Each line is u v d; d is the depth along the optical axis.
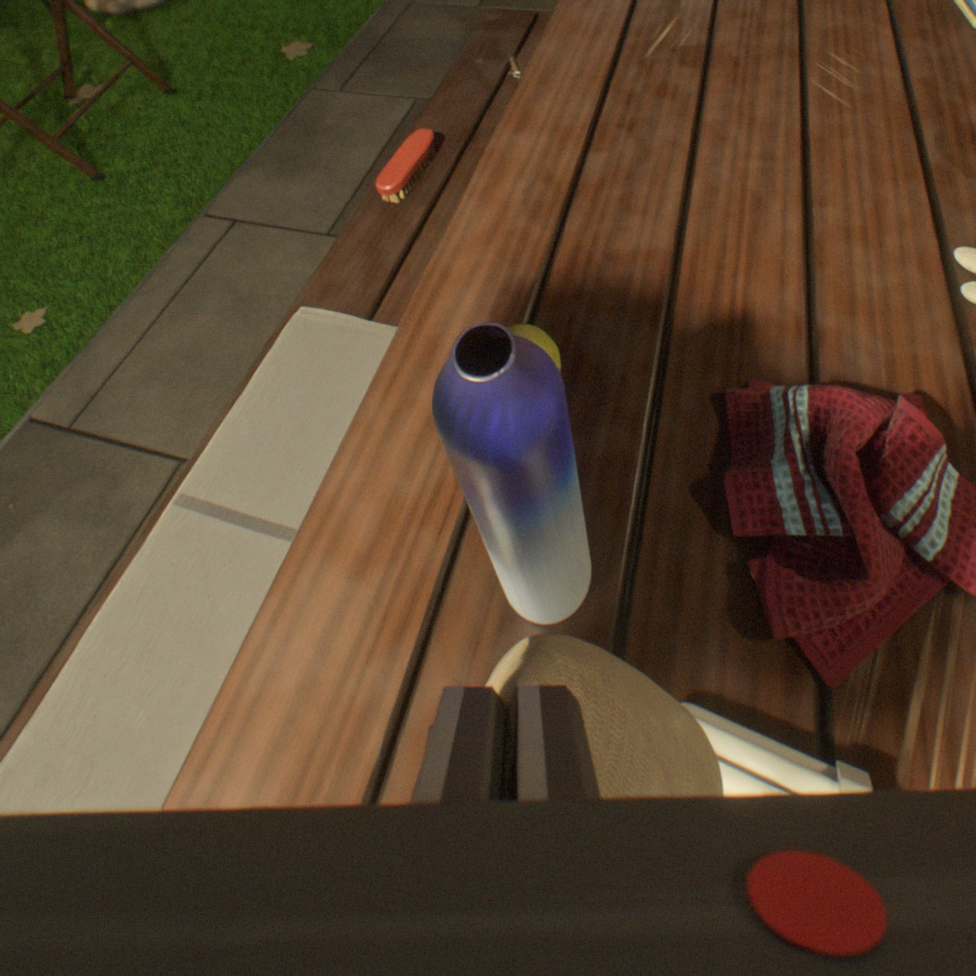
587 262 0.704
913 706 0.418
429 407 0.595
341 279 1.105
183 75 2.461
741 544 0.493
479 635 0.464
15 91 2.479
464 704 0.092
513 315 0.661
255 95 2.328
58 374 1.544
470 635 0.465
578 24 1.068
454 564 0.502
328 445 0.876
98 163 2.111
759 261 0.686
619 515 0.515
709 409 0.573
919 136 0.813
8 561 1.236
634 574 0.486
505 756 0.089
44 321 1.644
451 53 2.424
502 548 0.373
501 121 0.896
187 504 0.836
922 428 0.488
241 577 0.766
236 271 1.722
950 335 0.606
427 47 2.469
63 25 2.183
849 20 1.012
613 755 0.146
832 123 0.838
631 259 0.702
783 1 1.069
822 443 0.518
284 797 0.410
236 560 0.781
